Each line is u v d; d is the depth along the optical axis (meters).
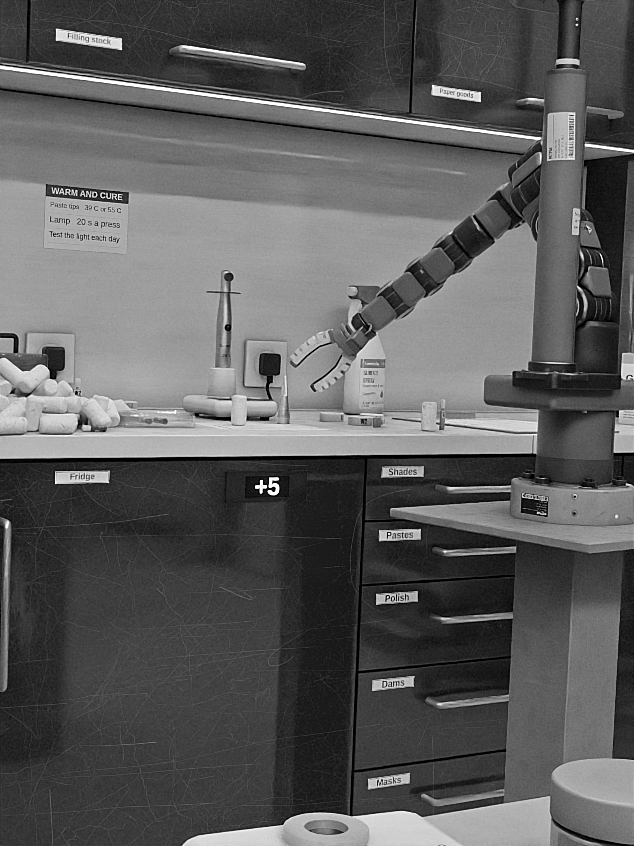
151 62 2.082
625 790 0.414
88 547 1.875
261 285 2.574
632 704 2.389
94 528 1.877
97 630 1.890
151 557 1.922
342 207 2.647
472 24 2.363
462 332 2.807
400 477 2.117
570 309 1.738
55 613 1.859
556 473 1.826
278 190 2.577
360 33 2.256
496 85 2.397
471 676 2.212
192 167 2.488
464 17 2.354
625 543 1.675
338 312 2.660
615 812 0.402
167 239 2.474
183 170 2.480
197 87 2.175
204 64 2.124
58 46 2.009
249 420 2.291
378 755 2.135
